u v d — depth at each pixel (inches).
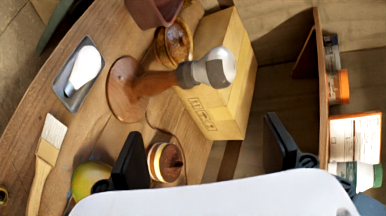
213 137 31.27
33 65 38.83
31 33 38.15
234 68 14.27
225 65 13.76
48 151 14.26
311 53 27.28
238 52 28.95
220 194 2.43
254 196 2.29
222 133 29.67
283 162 3.76
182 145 28.25
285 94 30.97
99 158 18.85
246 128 31.89
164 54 23.42
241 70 29.14
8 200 11.25
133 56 22.80
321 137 15.64
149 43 24.72
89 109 18.39
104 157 19.32
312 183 2.24
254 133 30.50
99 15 19.47
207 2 34.15
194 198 2.44
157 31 25.83
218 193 2.45
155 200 2.49
